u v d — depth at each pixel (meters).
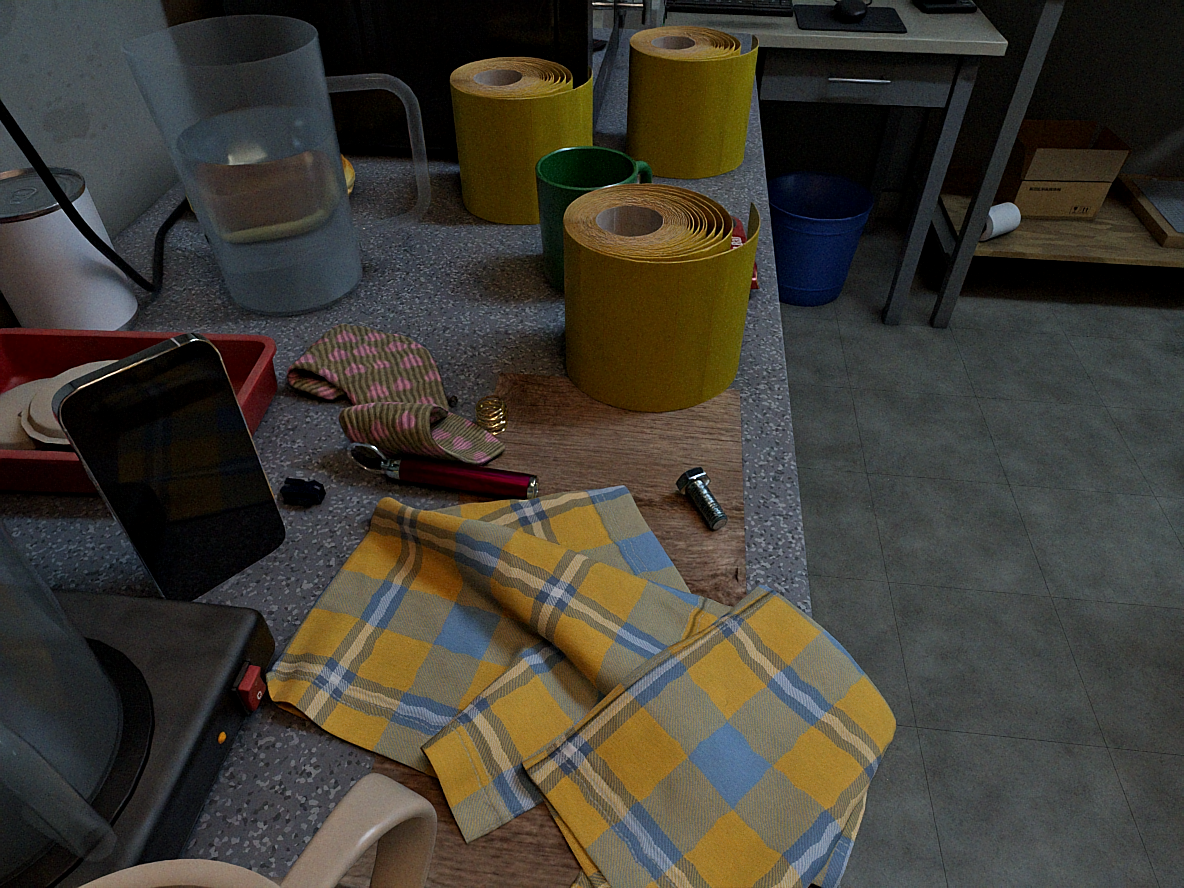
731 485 0.501
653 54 0.760
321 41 0.785
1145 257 2.097
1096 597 1.543
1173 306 2.290
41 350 0.561
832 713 0.377
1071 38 2.278
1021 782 1.277
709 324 0.514
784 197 2.323
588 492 0.482
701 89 0.765
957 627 1.492
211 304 0.652
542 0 0.738
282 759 0.371
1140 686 1.403
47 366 0.569
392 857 0.230
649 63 0.765
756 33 1.727
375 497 0.494
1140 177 2.453
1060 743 1.326
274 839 0.345
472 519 0.473
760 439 0.533
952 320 2.236
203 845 0.343
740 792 0.350
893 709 1.370
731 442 0.530
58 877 0.294
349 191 0.780
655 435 0.535
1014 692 1.394
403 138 0.842
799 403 1.970
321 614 0.427
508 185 0.726
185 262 0.701
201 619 0.380
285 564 0.455
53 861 0.298
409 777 0.364
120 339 0.552
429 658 0.407
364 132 0.842
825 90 1.829
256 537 0.446
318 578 0.448
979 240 2.155
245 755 0.373
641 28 1.277
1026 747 1.320
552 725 0.374
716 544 0.466
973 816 1.238
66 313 0.579
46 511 0.485
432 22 0.761
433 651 0.410
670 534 0.471
